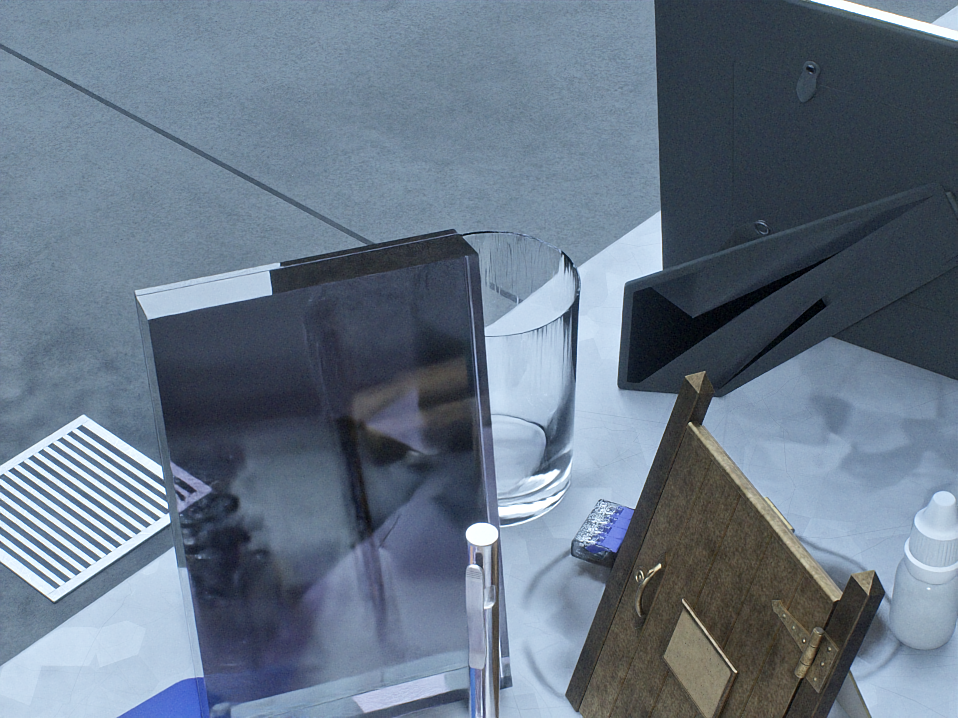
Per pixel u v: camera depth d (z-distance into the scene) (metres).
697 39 0.826
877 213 0.812
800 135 0.830
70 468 2.109
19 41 2.819
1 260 2.408
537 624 0.765
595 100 2.681
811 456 0.839
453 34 2.822
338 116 2.655
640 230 0.968
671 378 0.867
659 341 0.858
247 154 2.585
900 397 0.868
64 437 2.147
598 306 0.921
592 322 0.912
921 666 0.747
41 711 0.733
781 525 0.624
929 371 0.882
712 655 0.652
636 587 0.692
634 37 2.811
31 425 2.169
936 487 0.823
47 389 2.217
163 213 2.483
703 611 0.658
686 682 0.665
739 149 0.854
